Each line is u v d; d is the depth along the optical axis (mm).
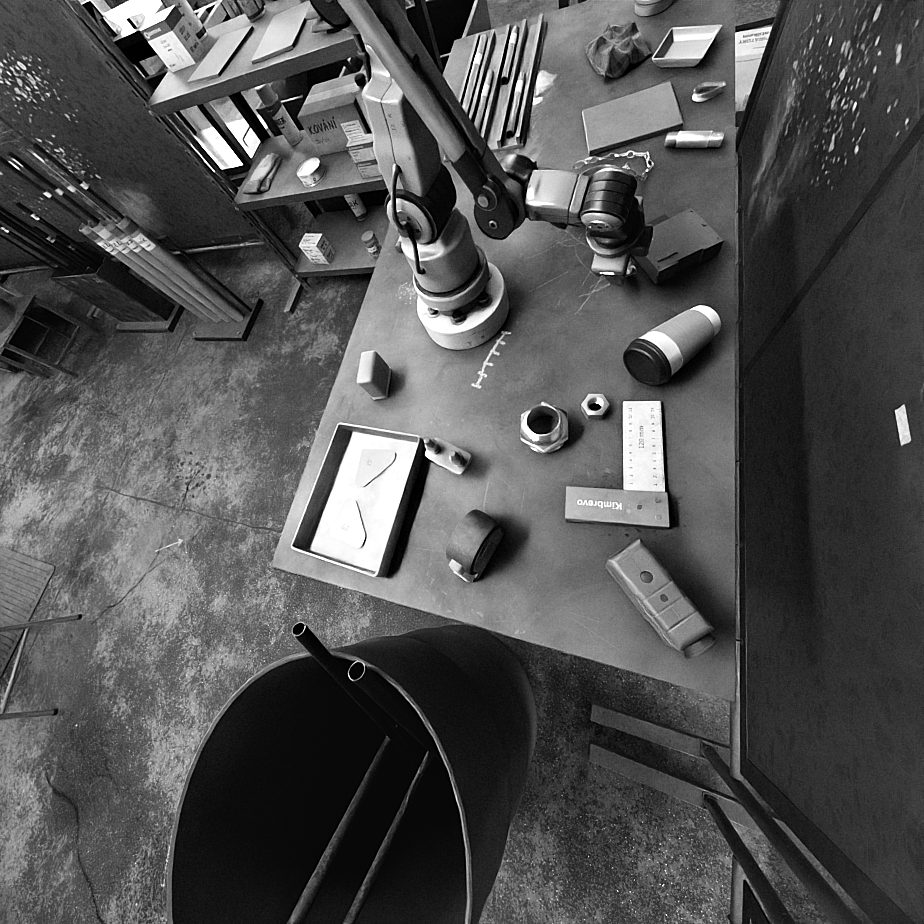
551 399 543
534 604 457
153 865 1257
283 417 1793
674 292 544
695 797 905
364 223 1899
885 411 465
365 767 1004
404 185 421
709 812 910
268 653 1397
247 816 681
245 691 626
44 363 2328
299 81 1919
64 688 1624
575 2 2260
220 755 641
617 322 555
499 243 680
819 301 644
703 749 920
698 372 494
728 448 452
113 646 1623
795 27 881
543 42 854
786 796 581
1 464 2387
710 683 382
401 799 1018
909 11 501
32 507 2136
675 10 757
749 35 1298
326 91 1396
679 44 710
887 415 461
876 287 506
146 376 2247
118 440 2113
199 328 2195
